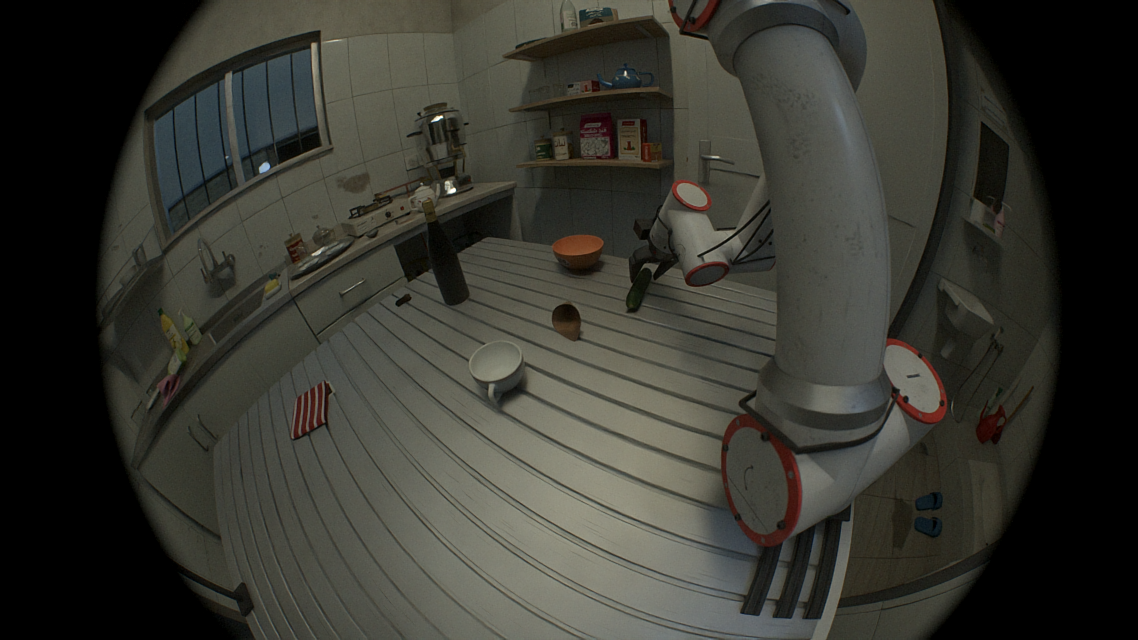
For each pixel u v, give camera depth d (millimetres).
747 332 550
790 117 110
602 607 186
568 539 266
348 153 979
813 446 112
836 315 114
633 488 319
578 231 1538
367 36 708
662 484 318
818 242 117
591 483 331
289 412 396
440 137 1089
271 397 422
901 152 366
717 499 284
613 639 147
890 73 243
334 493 279
